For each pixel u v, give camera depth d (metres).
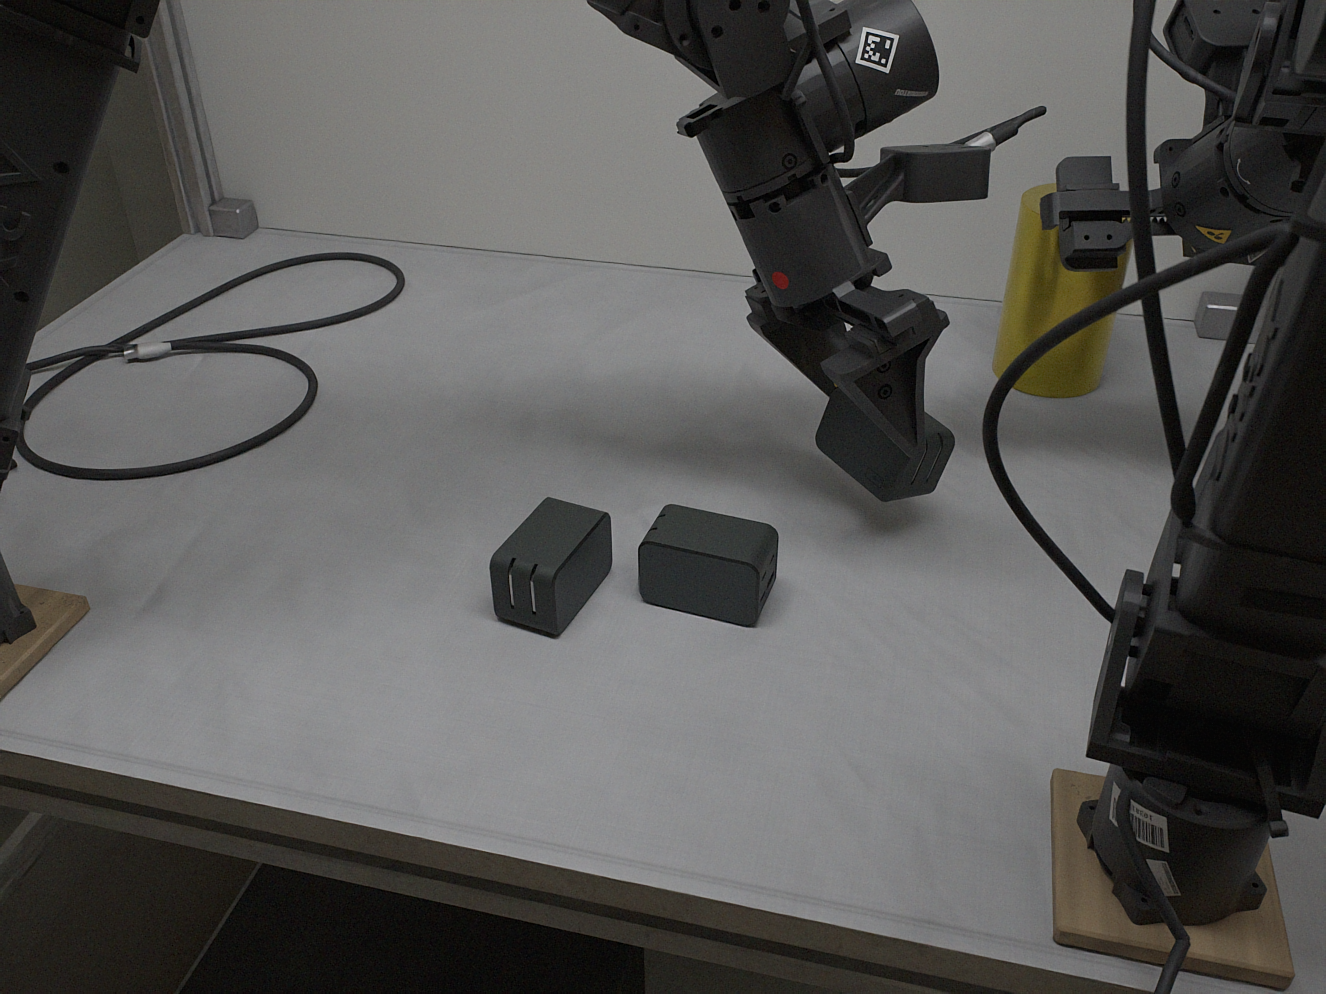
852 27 0.561
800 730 0.561
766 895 0.486
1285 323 0.308
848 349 0.591
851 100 0.566
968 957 0.465
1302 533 0.352
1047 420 0.791
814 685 0.586
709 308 0.932
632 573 0.660
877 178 0.614
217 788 0.534
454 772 0.541
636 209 0.972
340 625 0.625
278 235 1.057
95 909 1.553
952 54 0.845
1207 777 0.432
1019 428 0.783
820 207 0.584
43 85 0.460
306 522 0.701
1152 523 0.696
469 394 0.823
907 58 0.563
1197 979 0.454
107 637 0.618
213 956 1.067
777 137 0.567
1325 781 0.418
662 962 1.225
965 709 0.572
